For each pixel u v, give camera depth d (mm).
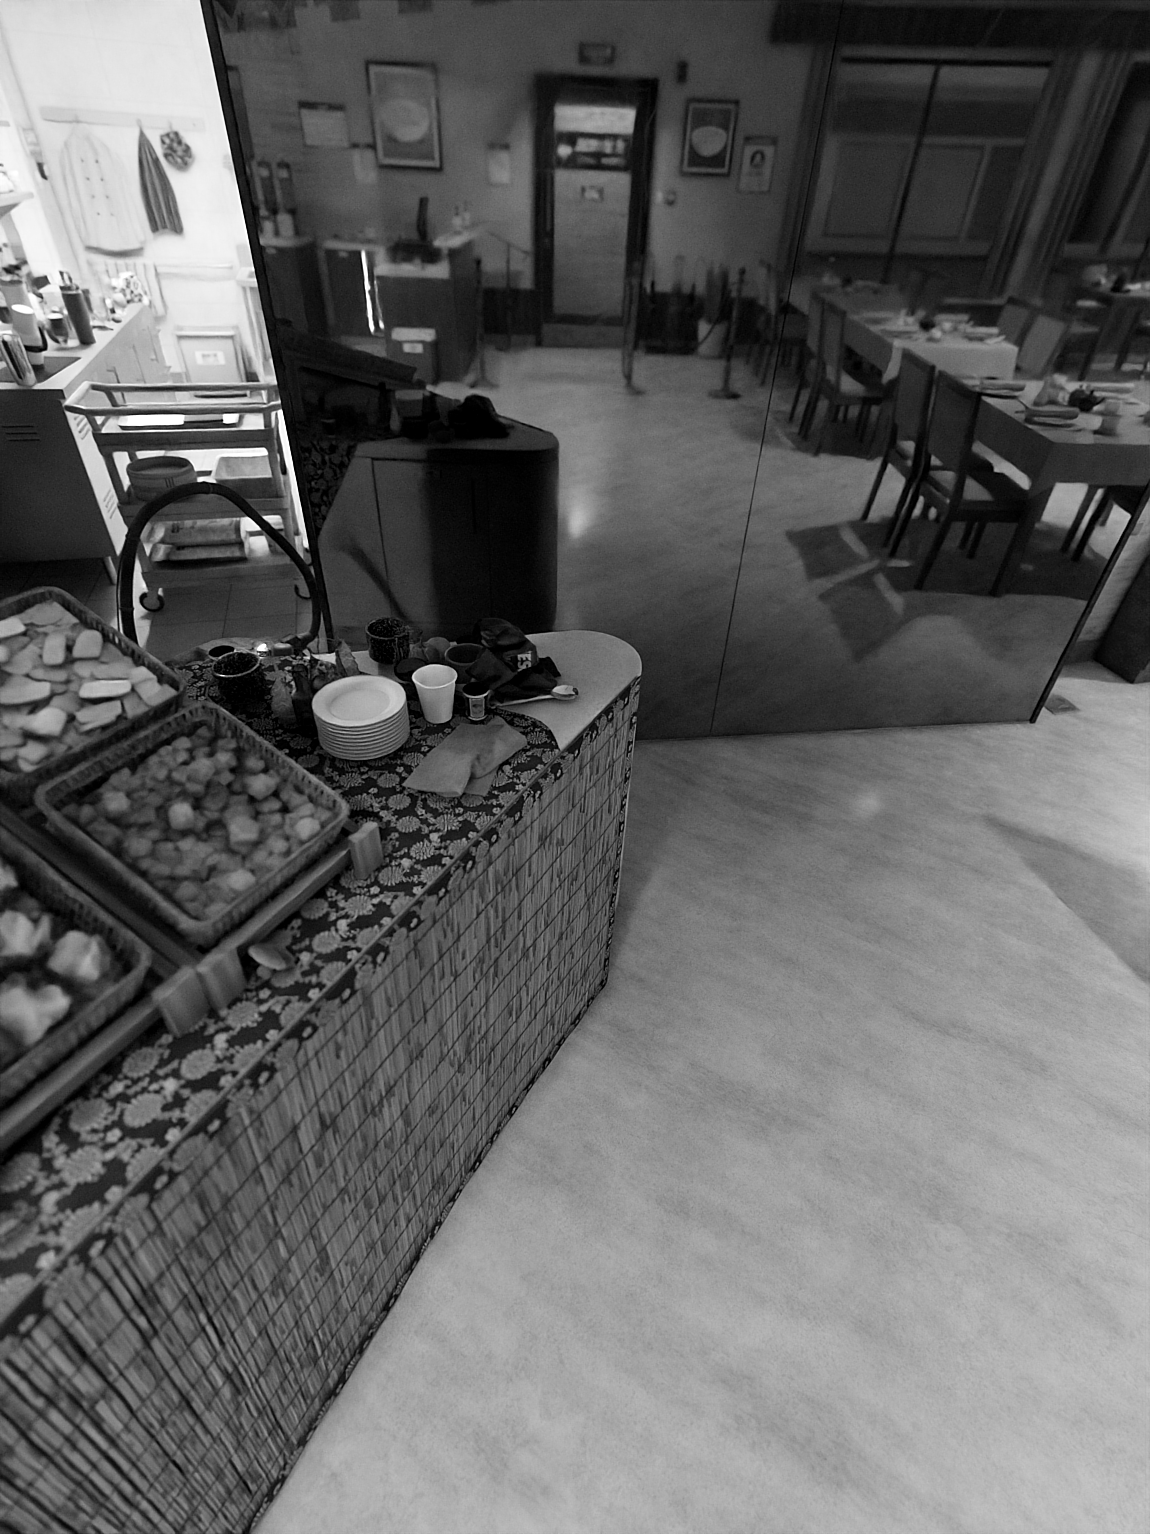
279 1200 1003
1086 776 2738
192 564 3462
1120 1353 1410
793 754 2781
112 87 5462
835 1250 1516
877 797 2606
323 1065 1000
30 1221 736
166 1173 803
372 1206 1237
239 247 6126
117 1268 793
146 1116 833
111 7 5249
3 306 3854
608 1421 1304
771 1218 1556
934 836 2463
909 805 2579
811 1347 1394
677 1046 1846
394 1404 1312
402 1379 1338
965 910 2221
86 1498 851
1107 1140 1711
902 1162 1653
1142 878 2350
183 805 975
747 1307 1436
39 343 3278
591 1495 1235
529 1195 1573
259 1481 1162
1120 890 2307
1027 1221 1573
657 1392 1336
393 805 1237
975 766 2762
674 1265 1485
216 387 3312
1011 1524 1232
